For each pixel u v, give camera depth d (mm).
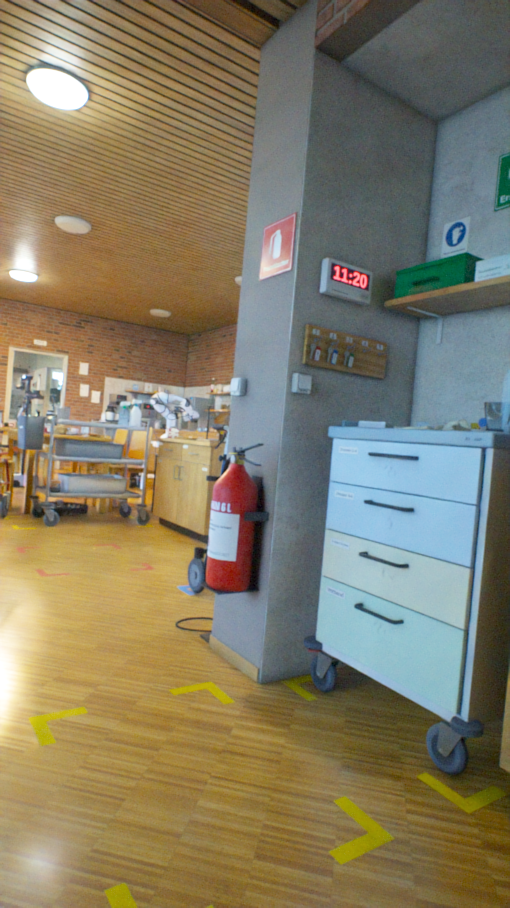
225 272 6854
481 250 2033
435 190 2226
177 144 3914
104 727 1560
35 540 3925
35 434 4447
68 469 10207
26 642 2110
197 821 1213
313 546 2017
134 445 6031
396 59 1895
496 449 1383
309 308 1934
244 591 1925
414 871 1122
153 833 1165
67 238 6097
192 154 4035
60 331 9970
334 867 1114
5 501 4664
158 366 11065
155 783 1331
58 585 2886
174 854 1112
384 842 1197
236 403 2165
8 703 1647
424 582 1504
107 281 7753
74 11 2736
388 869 1121
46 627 2282
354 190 2012
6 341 9488
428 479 1513
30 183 4764
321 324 1969
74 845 1113
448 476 1460
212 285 7496
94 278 7654
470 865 1151
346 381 2053
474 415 2017
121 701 1717
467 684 1398
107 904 982
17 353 12225
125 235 5846
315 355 1926
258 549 1980
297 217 1901
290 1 1935
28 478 4989
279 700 1813
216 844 1149
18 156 4294
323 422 2004
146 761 1417
